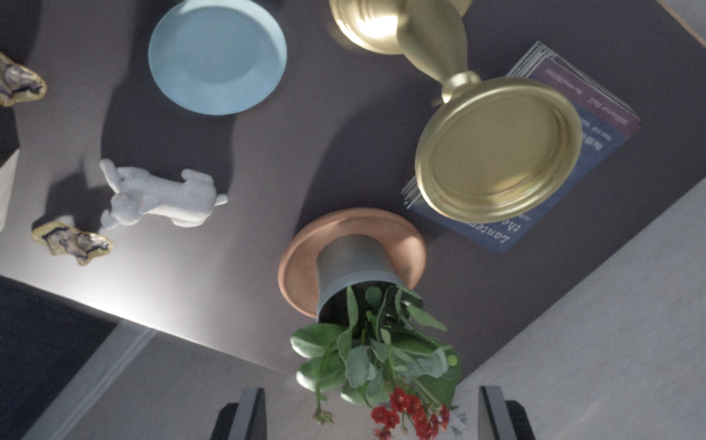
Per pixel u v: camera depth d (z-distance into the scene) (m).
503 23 0.759
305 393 1.439
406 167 0.851
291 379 1.490
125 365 2.080
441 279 0.977
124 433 1.943
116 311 0.904
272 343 0.993
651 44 0.809
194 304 0.922
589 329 1.023
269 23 0.695
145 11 0.682
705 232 0.951
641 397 0.931
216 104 0.738
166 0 0.679
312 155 0.816
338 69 0.756
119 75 0.716
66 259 0.841
